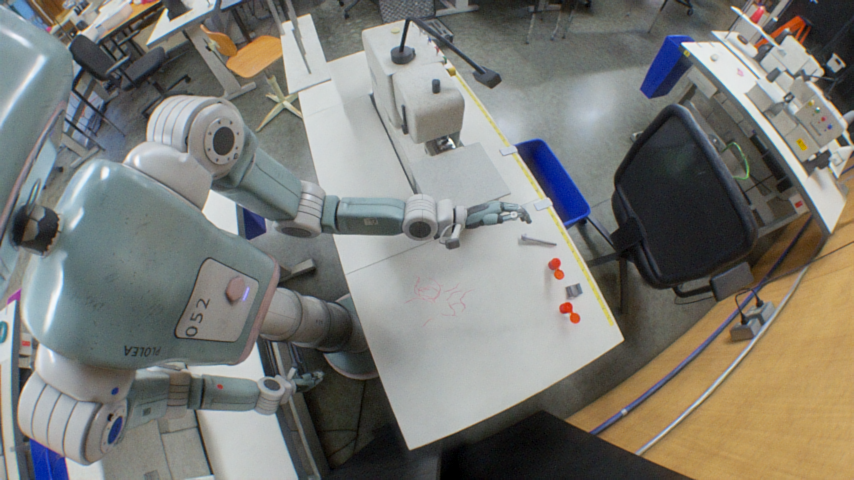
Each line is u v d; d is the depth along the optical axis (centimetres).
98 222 14.1
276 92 173.5
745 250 44.2
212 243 25.4
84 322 12.8
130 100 218.2
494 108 182.4
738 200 44.1
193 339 25.1
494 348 56.9
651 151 70.5
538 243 65.3
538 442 85.1
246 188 30.5
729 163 129.0
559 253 64.3
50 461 43.8
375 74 61.3
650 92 149.7
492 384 54.1
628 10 256.7
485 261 64.0
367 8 243.8
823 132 62.9
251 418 51.2
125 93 226.0
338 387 121.2
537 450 79.6
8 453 35.1
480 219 45.8
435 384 54.5
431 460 43.0
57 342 11.1
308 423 88.5
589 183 159.3
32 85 6.1
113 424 15.2
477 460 91.6
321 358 126.2
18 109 5.6
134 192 16.1
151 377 26.3
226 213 70.4
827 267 63.8
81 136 206.3
